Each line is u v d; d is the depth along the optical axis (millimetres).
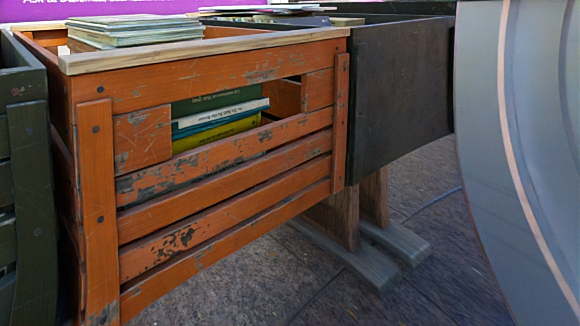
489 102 237
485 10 233
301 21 738
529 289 250
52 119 364
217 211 375
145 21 578
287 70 428
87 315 288
